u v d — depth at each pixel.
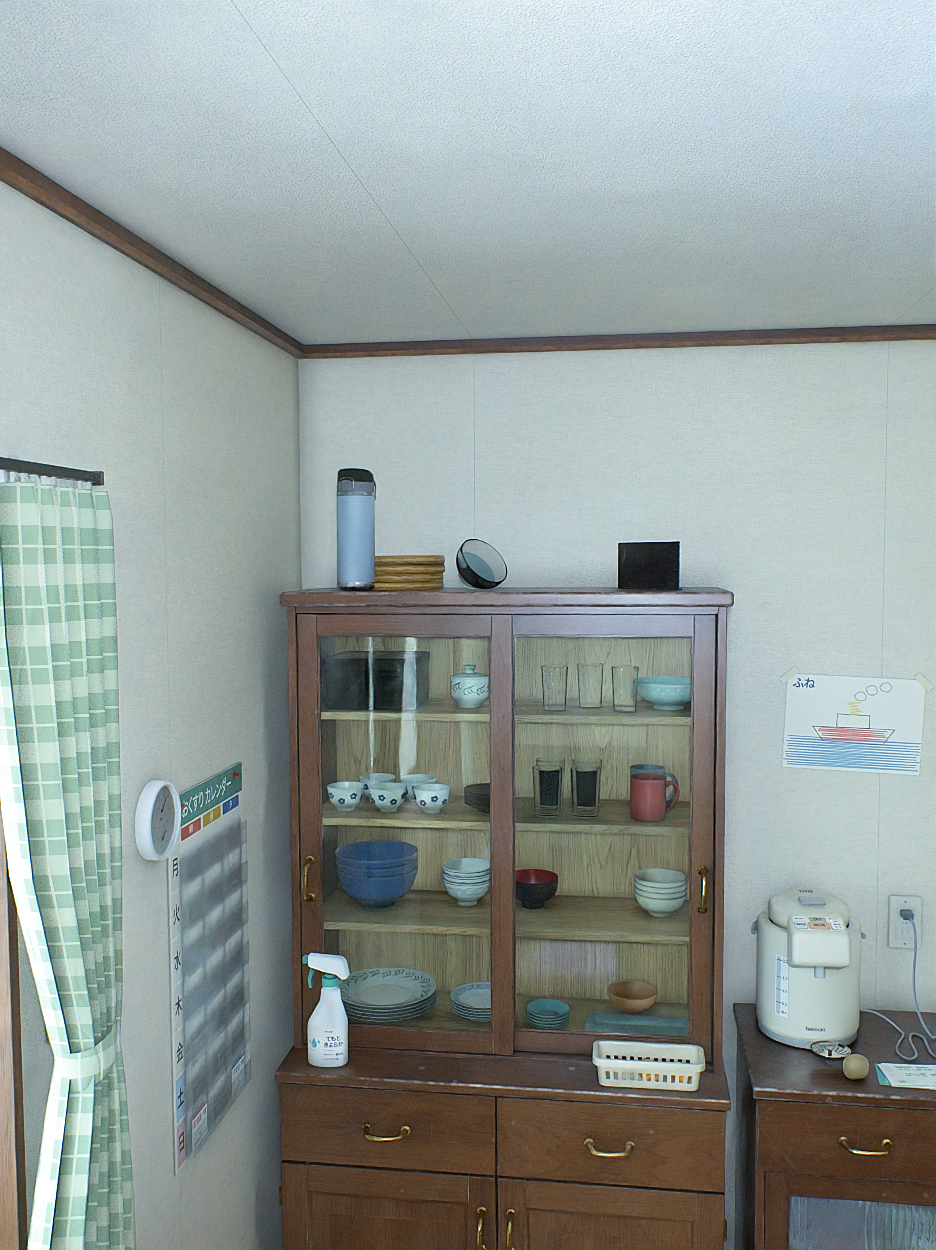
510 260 1.899
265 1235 2.448
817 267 1.955
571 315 2.333
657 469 2.559
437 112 1.266
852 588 2.516
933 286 2.097
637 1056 2.287
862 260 1.910
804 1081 2.204
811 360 2.495
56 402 1.537
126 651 1.755
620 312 2.306
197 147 1.370
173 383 1.932
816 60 1.139
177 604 1.953
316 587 2.692
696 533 2.556
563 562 2.604
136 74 1.163
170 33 1.073
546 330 2.485
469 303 2.218
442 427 2.623
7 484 1.281
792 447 2.514
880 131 1.330
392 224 1.691
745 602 2.551
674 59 1.135
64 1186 1.416
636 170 1.460
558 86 1.198
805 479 2.514
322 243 1.791
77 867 1.393
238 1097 2.273
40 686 1.312
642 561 2.385
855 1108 2.162
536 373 2.583
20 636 1.299
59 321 1.544
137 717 1.796
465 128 1.314
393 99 1.230
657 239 1.777
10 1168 1.431
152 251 1.799
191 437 2.012
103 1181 1.471
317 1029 2.315
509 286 2.081
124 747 1.750
